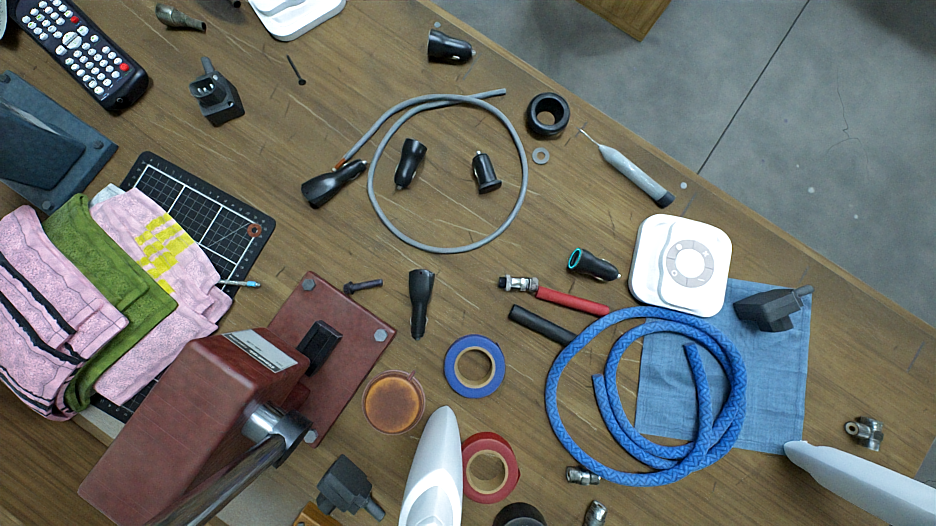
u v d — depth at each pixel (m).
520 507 0.339
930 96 1.348
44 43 0.365
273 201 0.373
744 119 1.332
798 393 0.359
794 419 0.357
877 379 0.363
